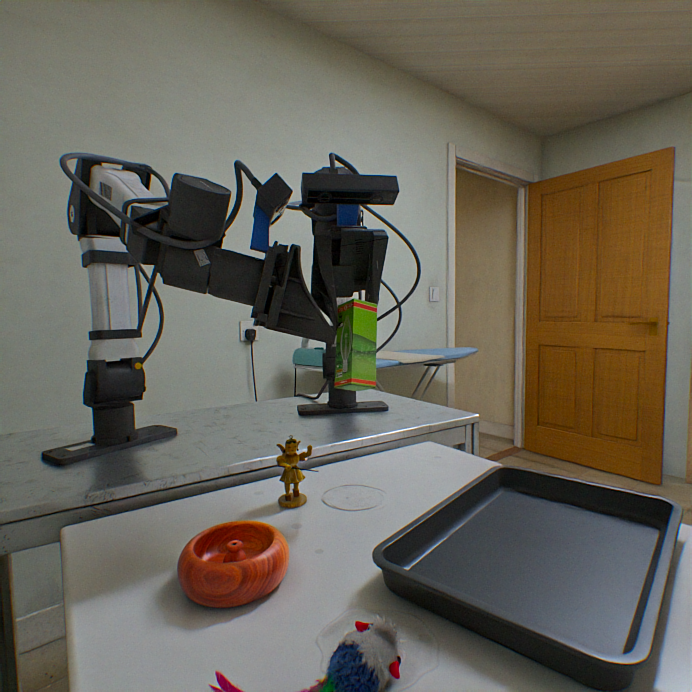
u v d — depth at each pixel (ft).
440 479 2.159
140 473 2.051
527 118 10.121
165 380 5.664
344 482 2.138
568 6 6.384
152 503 1.977
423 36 7.038
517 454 11.174
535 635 0.985
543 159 11.338
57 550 5.001
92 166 2.148
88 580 1.376
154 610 1.233
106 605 1.257
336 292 2.093
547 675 0.996
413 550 1.455
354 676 0.907
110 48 5.091
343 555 1.498
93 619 1.199
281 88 6.515
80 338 5.043
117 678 1.004
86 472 2.074
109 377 2.313
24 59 4.599
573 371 10.347
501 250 12.381
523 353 11.503
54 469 2.120
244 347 6.341
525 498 1.897
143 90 5.334
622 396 9.524
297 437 2.605
